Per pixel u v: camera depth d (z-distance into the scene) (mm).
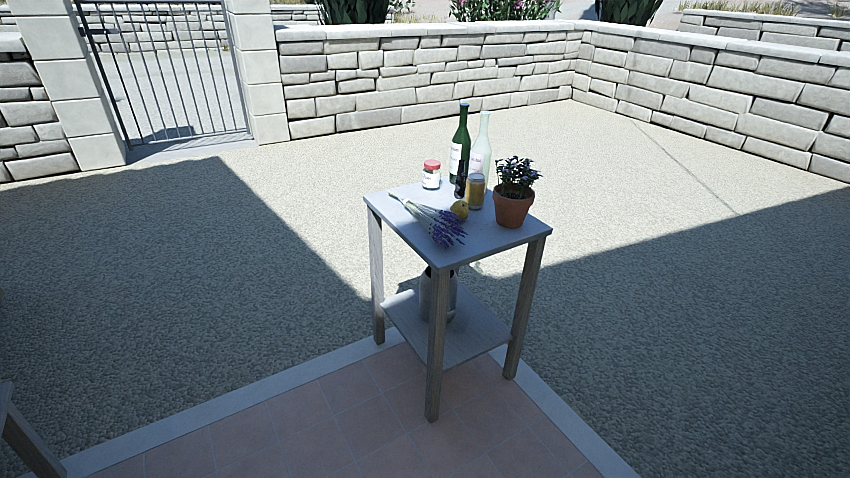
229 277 2205
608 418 1569
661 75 4648
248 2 3288
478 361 1776
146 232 2548
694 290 2246
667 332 1967
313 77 3830
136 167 3355
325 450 1424
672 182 3464
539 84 5343
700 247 2617
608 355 1834
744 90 4022
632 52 4867
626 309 2096
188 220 2685
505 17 5964
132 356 1740
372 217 1484
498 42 4712
